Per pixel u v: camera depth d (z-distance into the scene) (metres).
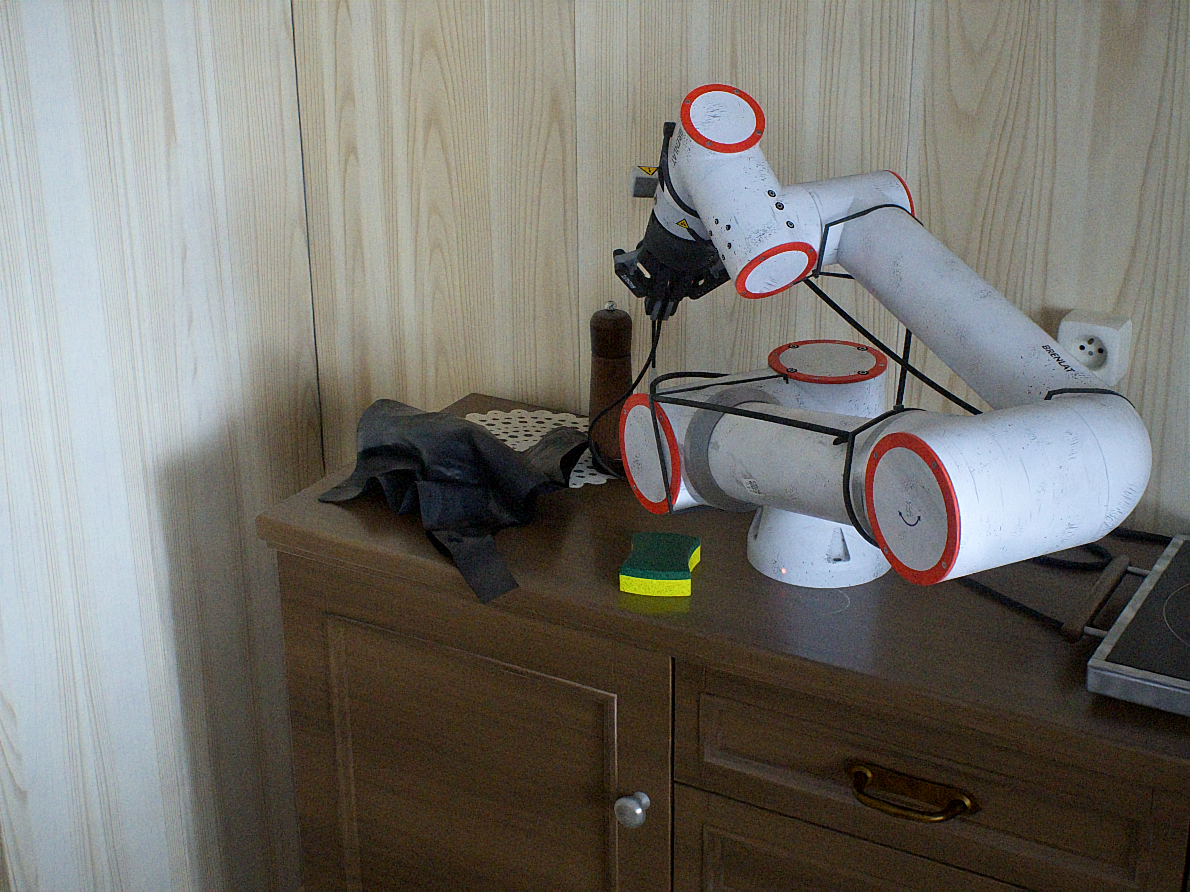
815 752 1.805
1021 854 1.713
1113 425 1.445
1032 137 1.927
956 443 1.394
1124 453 1.437
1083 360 1.952
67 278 2.100
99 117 2.096
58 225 2.073
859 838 1.805
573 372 2.317
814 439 1.577
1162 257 1.901
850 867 1.820
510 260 2.308
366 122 2.347
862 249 1.707
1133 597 1.764
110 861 2.347
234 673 2.494
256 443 2.444
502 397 2.386
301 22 2.345
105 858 2.338
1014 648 1.758
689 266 1.877
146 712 2.354
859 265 1.711
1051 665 1.728
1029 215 1.956
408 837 2.131
